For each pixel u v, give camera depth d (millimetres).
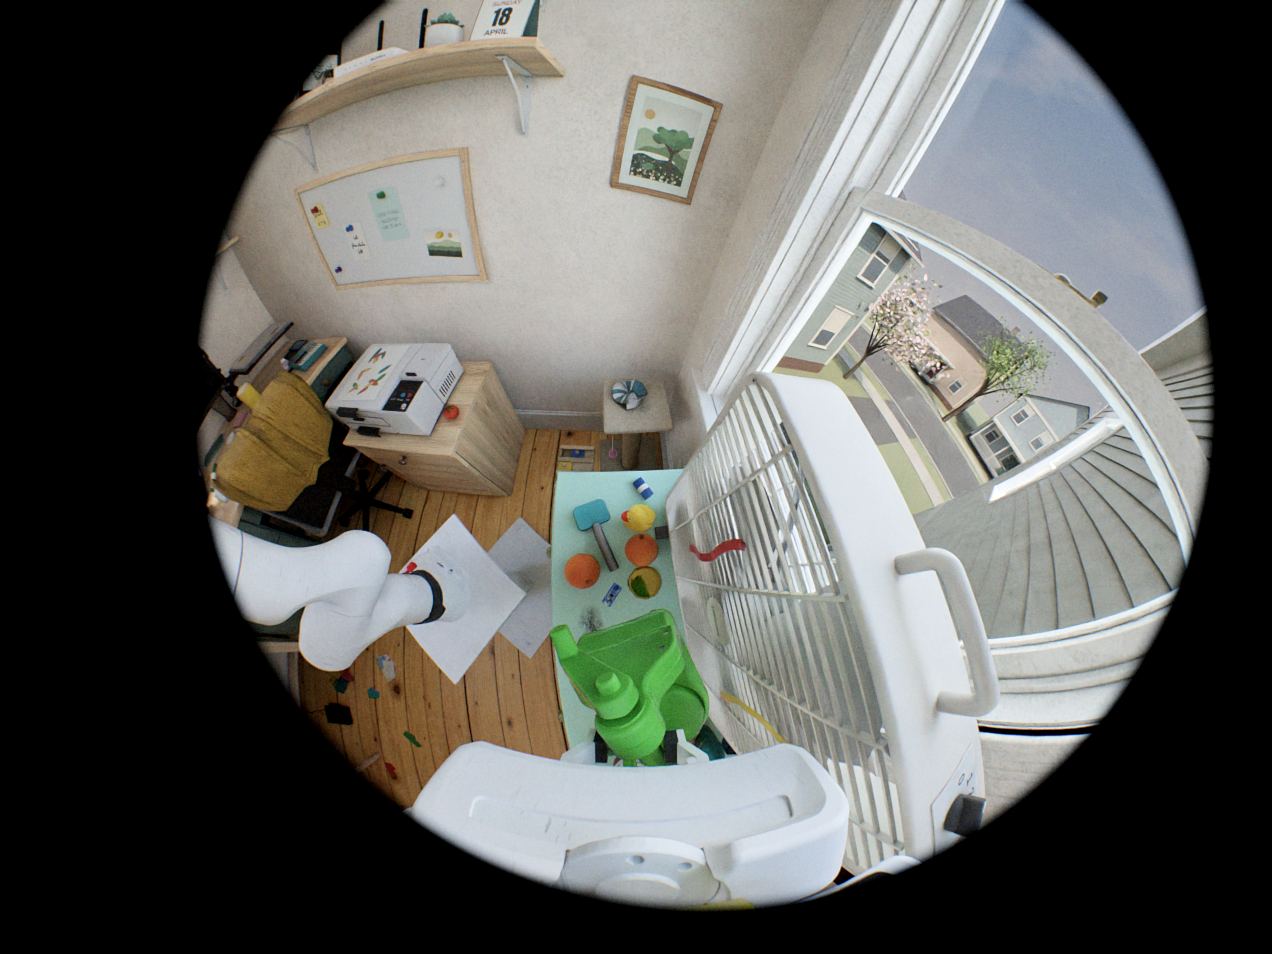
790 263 426
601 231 573
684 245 668
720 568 258
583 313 783
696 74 277
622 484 586
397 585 171
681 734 73
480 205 387
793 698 107
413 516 655
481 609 331
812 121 259
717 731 245
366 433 365
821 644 104
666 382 1202
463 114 189
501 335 743
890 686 55
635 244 632
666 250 671
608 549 450
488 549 766
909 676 58
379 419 377
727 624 221
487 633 301
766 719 122
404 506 651
